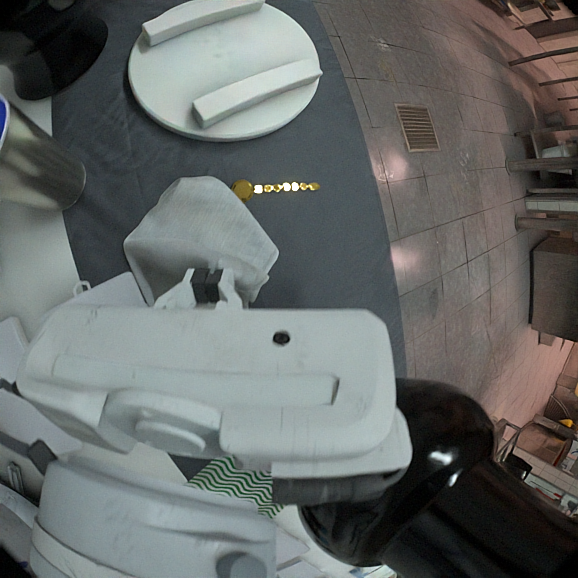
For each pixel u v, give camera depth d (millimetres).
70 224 243
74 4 89
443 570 87
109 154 247
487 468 138
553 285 1880
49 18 77
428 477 137
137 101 240
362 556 133
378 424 96
